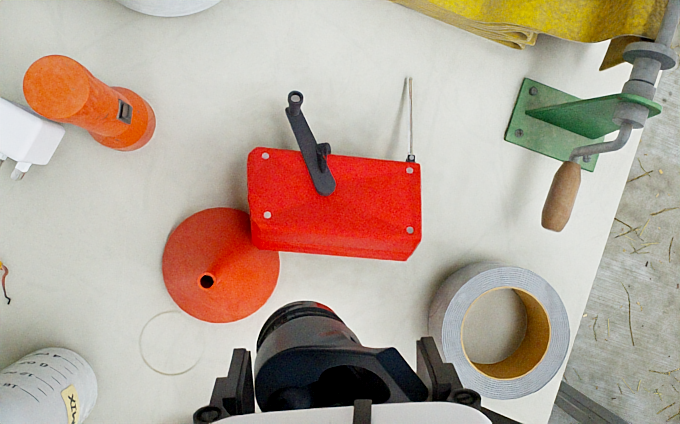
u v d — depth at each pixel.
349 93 0.529
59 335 0.504
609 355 1.522
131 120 0.459
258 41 0.519
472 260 0.545
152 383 0.514
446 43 0.538
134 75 0.507
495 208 0.547
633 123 0.428
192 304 0.492
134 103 0.465
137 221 0.510
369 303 0.535
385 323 0.537
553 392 0.557
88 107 0.359
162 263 0.503
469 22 0.517
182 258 0.482
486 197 0.545
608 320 1.518
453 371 0.255
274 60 0.521
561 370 0.557
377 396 0.259
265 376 0.263
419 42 0.535
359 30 0.529
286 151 0.478
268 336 0.277
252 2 0.518
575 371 1.510
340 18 0.527
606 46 0.556
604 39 0.463
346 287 0.532
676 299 1.540
